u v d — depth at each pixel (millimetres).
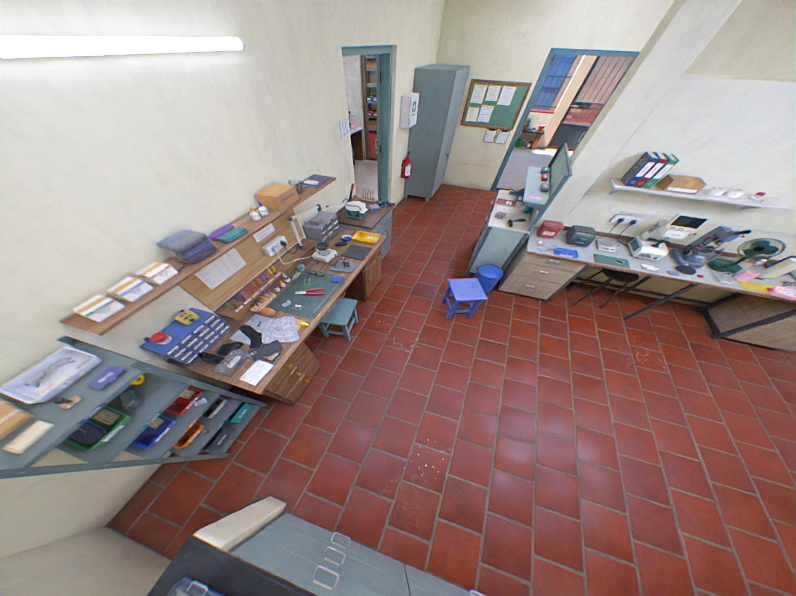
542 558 1417
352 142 5434
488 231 2417
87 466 888
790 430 1923
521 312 2682
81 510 1298
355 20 1767
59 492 1171
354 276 1945
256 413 1912
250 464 1687
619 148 1801
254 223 1455
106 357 971
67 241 889
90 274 980
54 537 1226
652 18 2668
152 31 886
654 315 2699
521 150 6545
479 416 1937
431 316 2613
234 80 1192
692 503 1602
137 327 1212
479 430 1868
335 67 1762
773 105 1459
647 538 1484
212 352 1458
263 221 1473
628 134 1722
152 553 1378
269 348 1455
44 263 859
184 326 1340
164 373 1028
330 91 1806
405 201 4391
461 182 4801
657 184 1925
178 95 1020
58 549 1198
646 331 2548
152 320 1264
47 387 881
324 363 2213
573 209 2303
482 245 2584
